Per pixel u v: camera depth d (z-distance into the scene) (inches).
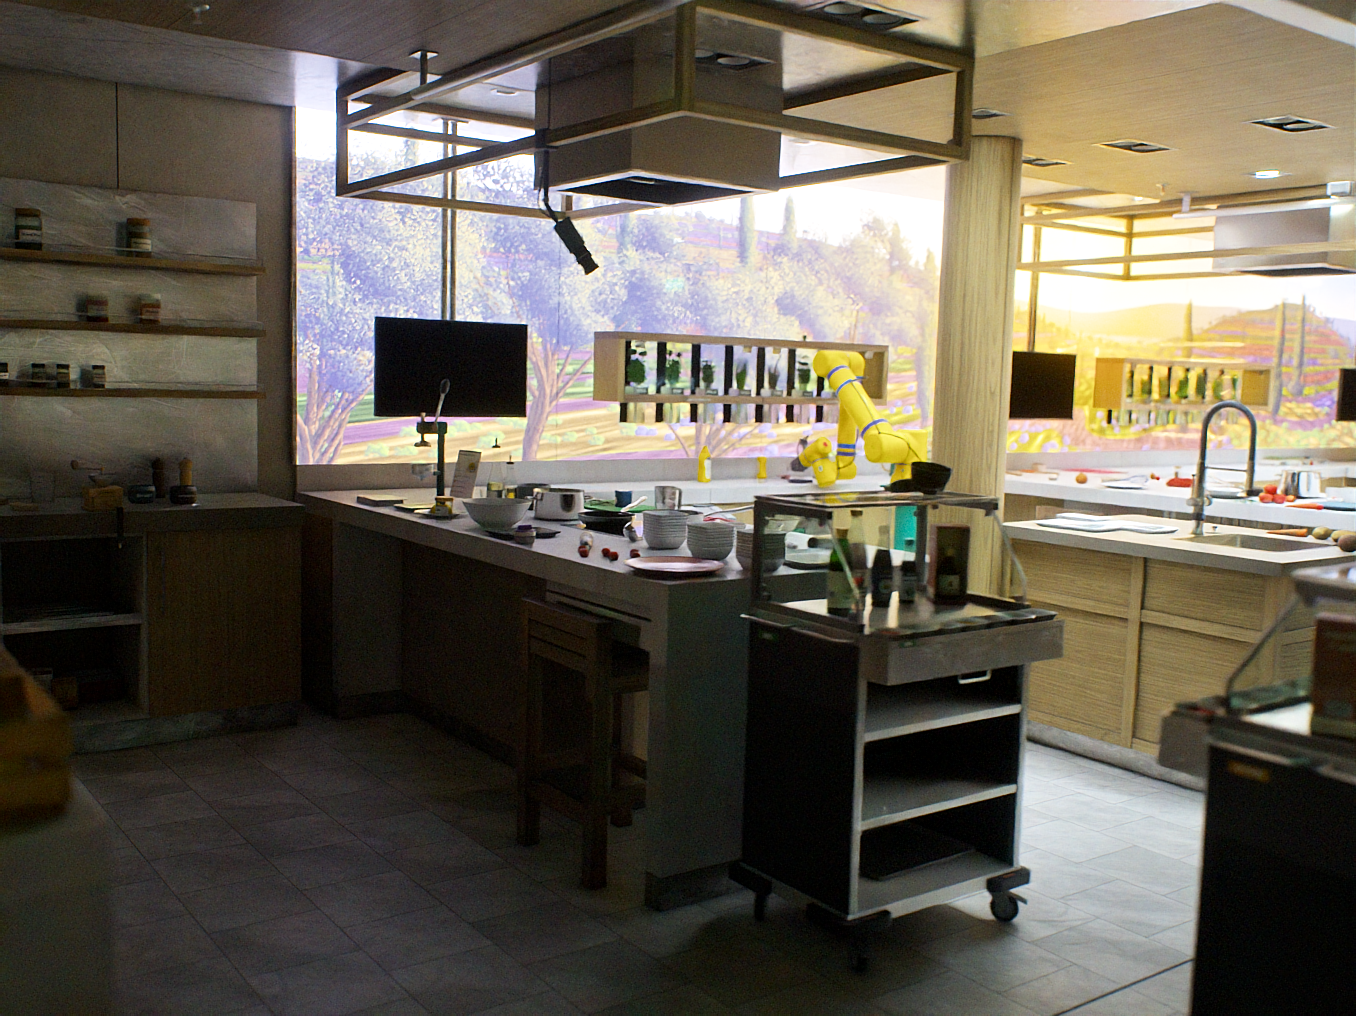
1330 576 87.80
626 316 264.66
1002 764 143.35
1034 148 216.26
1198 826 175.75
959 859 144.10
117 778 182.82
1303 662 184.11
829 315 296.70
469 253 242.96
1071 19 139.85
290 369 226.24
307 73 195.76
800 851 133.25
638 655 154.56
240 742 201.91
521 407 240.55
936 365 215.35
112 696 203.95
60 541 207.09
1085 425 354.91
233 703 203.57
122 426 211.02
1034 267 299.80
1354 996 87.08
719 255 276.83
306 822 167.40
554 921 139.38
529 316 251.67
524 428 253.49
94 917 62.53
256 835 162.27
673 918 141.03
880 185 290.84
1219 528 218.57
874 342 305.75
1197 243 376.63
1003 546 216.47
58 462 205.98
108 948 63.06
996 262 208.15
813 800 131.34
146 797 175.22
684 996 123.37
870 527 288.82
